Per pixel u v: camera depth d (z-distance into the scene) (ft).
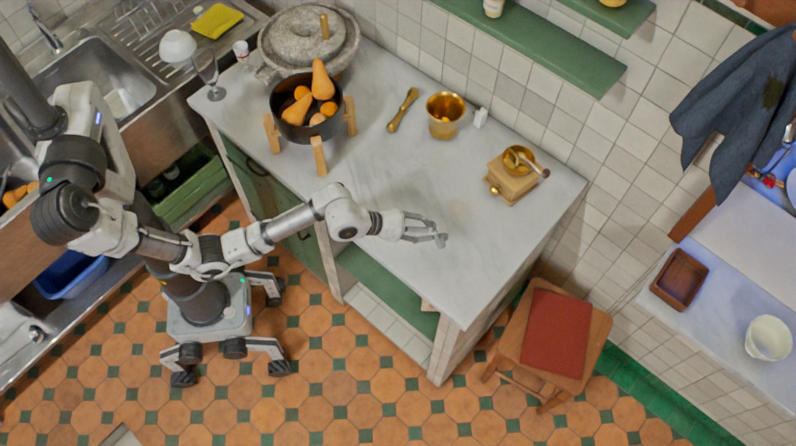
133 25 6.313
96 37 6.503
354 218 4.039
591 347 5.932
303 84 5.365
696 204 4.420
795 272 4.759
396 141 5.657
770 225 5.005
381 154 5.576
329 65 5.482
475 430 7.053
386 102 5.914
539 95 5.107
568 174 5.469
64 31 6.440
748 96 3.335
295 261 8.233
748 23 3.241
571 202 5.311
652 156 4.625
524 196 5.322
